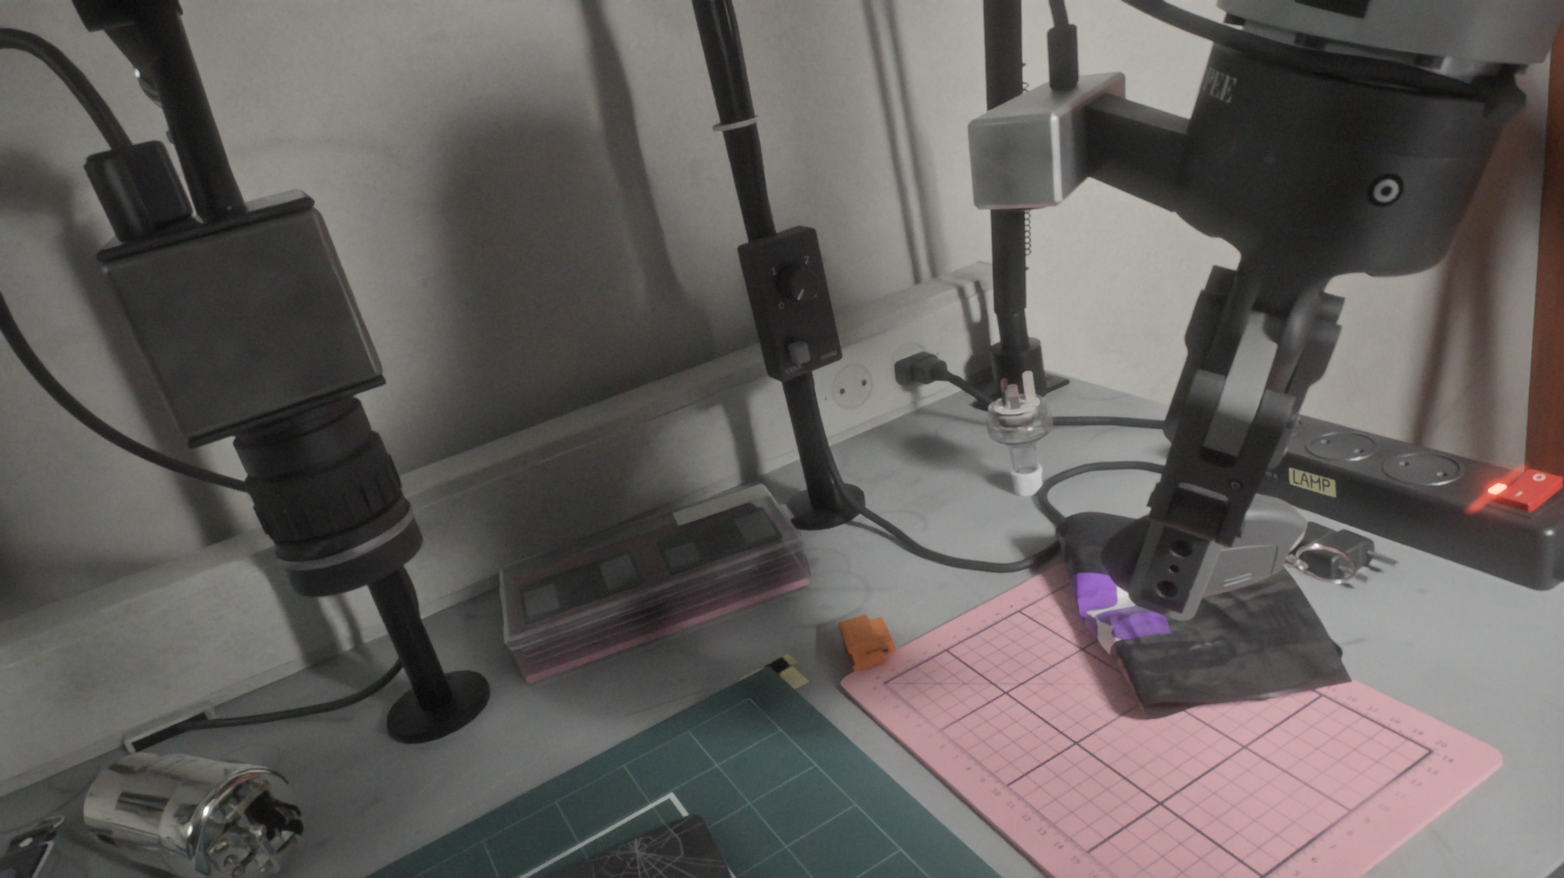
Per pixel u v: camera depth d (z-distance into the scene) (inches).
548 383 31.06
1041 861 16.34
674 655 24.15
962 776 18.41
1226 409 10.30
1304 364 11.52
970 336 34.65
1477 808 15.69
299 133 26.37
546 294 30.36
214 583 25.61
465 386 29.92
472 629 27.30
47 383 16.03
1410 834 15.41
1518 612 19.44
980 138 11.15
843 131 33.60
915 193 35.47
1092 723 18.95
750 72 31.62
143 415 26.29
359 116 26.92
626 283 31.43
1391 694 18.21
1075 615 22.06
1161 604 13.16
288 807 19.49
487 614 27.88
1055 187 11.01
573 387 31.46
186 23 24.70
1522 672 18.03
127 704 25.25
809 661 22.80
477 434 30.43
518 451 28.58
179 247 10.83
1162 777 17.41
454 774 21.78
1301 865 15.28
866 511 27.24
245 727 25.22
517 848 19.15
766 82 31.94
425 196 28.15
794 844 17.79
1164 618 20.19
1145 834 16.40
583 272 30.72
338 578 12.62
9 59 23.33
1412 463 22.49
